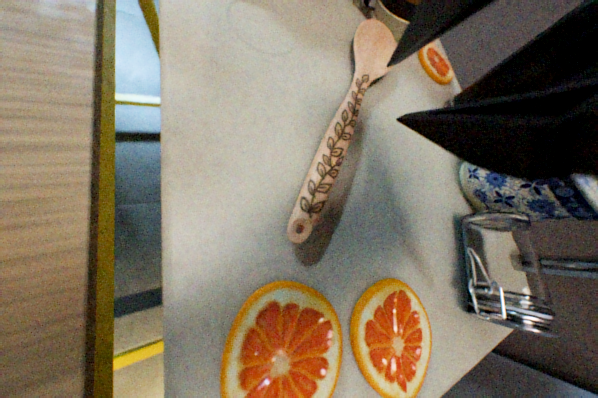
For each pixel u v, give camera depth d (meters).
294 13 0.186
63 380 0.150
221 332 0.094
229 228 0.109
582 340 0.347
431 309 0.151
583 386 0.350
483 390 0.356
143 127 0.942
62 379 0.150
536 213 0.169
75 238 0.174
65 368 0.152
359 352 0.113
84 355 0.158
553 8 0.347
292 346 0.101
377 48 0.216
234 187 0.117
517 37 0.390
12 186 0.168
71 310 0.161
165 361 0.085
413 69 0.252
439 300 0.157
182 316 0.090
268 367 0.094
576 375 0.356
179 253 0.097
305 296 0.110
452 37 0.494
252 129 0.133
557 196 0.150
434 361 0.139
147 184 0.883
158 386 0.719
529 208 0.168
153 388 0.712
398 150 0.191
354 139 0.170
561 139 0.054
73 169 0.187
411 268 0.155
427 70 0.262
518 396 0.334
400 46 0.094
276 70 0.156
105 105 0.236
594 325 0.334
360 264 0.137
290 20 0.181
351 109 0.158
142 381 0.706
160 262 0.823
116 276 0.756
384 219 0.158
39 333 0.152
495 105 0.084
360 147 0.170
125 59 0.997
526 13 0.377
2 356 0.142
